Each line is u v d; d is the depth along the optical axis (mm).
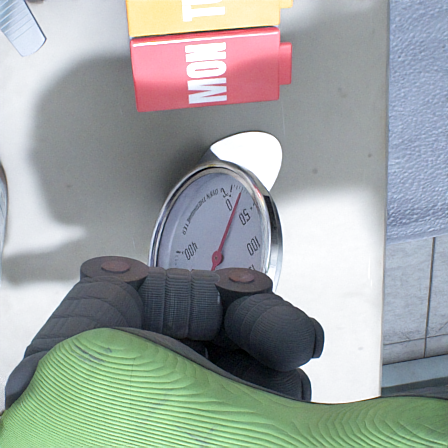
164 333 207
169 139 319
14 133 310
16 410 158
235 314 203
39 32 233
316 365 409
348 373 416
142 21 258
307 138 325
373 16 296
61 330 176
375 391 431
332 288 377
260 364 207
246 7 259
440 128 1451
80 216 337
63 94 302
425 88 1397
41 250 346
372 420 133
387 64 314
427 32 1329
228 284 207
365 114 321
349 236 359
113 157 321
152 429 144
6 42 286
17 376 163
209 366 156
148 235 347
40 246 345
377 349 411
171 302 204
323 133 324
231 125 318
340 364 411
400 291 1705
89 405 150
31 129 310
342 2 290
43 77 297
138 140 318
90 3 281
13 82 296
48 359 160
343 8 292
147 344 156
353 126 324
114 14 284
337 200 346
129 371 151
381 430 130
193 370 152
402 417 131
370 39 301
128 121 312
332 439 134
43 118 307
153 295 204
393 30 1322
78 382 153
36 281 357
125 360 152
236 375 209
